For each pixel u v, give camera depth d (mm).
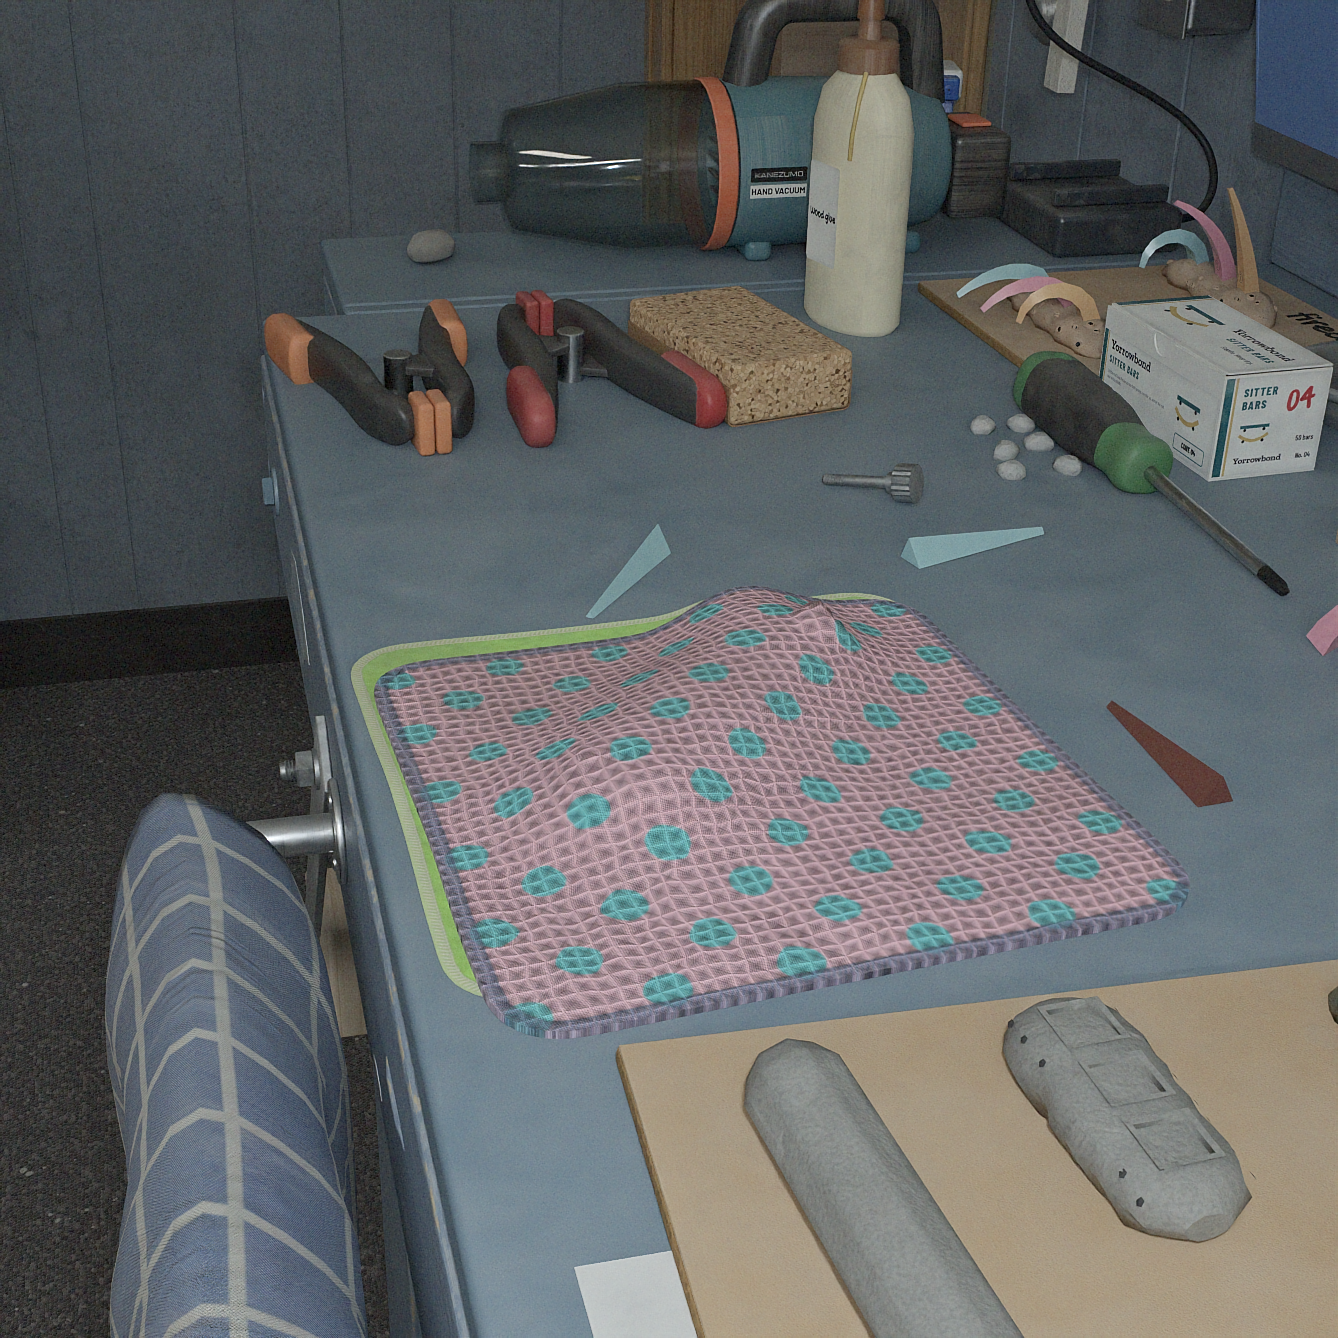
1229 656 684
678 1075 468
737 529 773
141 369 2558
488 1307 412
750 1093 442
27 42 2342
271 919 621
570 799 565
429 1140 477
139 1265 501
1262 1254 420
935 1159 444
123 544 2664
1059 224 1111
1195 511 771
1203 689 662
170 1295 465
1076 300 956
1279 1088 469
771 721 603
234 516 2684
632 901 535
